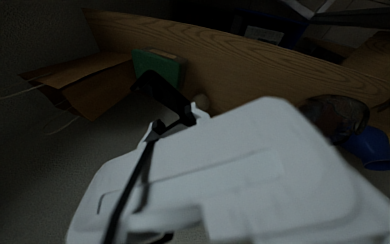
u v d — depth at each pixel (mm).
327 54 725
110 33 331
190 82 368
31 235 182
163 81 124
